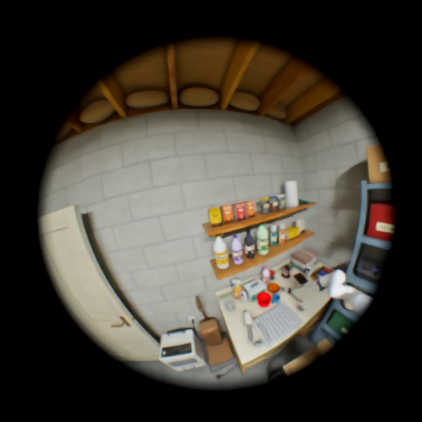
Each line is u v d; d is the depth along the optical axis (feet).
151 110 1.805
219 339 2.454
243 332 1.656
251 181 2.726
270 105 2.059
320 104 1.763
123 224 2.003
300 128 2.757
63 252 1.151
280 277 3.061
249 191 2.743
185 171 2.257
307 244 3.620
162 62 0.976
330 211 2.576
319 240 3.075
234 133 2.432
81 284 1.313
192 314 2.780
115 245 1.978
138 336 1.776
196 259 2.582
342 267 2.184
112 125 1.580
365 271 1.218
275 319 1.755
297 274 2.861
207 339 2.301
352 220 1.913
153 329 2.464
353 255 1.303
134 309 2.227
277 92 1.663
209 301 2.874
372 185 0.895
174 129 2.040
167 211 2.256
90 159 1.548
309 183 3.157
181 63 1.096
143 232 2.154
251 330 1.610
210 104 2.060
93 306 1.409
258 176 2.769
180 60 1.028
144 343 1.891
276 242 2.707
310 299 1.905
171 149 2.097
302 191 3.392
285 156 2.982
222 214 2.181
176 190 2.256
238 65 1.066
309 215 3.408
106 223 1.868
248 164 2.646
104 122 1.500
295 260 3.245
